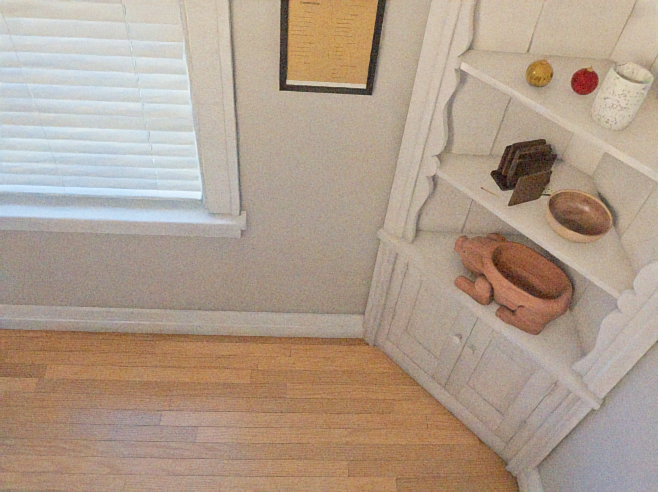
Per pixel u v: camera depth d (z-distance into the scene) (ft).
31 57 4.500
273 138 5.067
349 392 6.950
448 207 5.705
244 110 4.834
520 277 5.532
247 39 4.342
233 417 6.622
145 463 6.190
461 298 5.428
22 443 6.211
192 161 5.357
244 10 4.166
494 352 5.687
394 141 5.124
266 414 6.679
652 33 4.142
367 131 5.033
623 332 4.322
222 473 6.189
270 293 6.811
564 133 5.029
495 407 6.186
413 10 4.197
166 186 5.563
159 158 5.330
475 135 5.027
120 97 4.780
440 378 6.660
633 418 4.413
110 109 4.877
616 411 4.651
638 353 4.275
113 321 7.073
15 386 6.641
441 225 5.903
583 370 4.888
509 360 5.575
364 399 6.905
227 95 4.621
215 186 5.410
